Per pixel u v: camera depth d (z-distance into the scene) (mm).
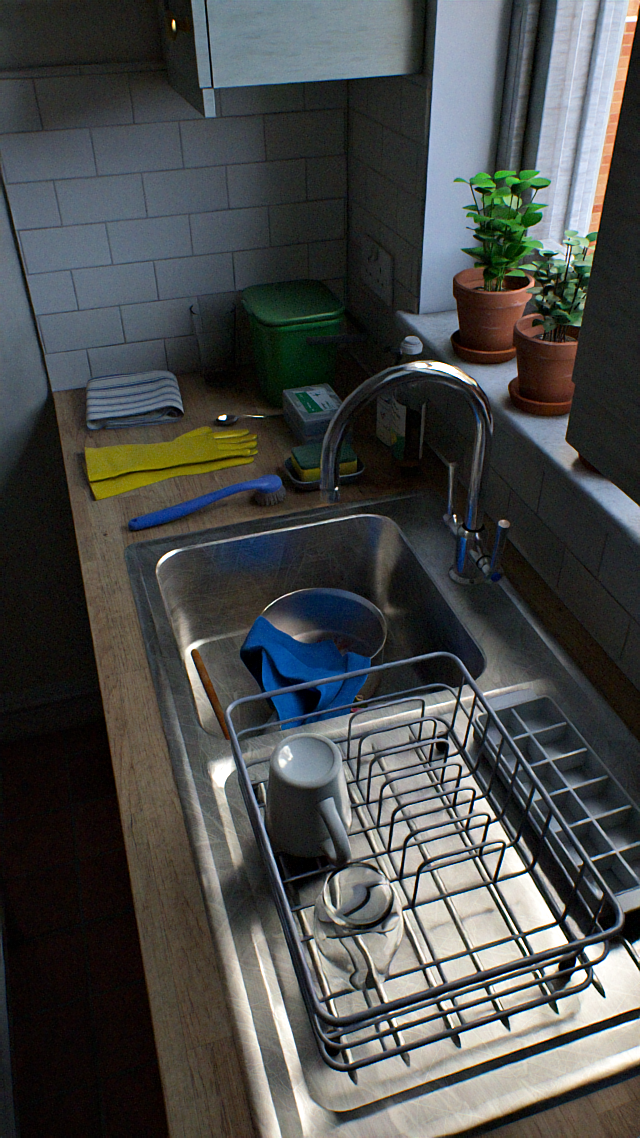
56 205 1493
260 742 960
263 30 1166
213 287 1658
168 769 935
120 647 1092
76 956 1723
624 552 993
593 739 955
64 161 1458
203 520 1317
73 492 1387
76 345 1644
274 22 1164
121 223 1541
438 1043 710
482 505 1111
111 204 1518
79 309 1607
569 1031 716
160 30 1377
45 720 2159
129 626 1124
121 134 1460
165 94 1445
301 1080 688
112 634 1112
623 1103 670
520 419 1138
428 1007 733
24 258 1527
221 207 1577
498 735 962
